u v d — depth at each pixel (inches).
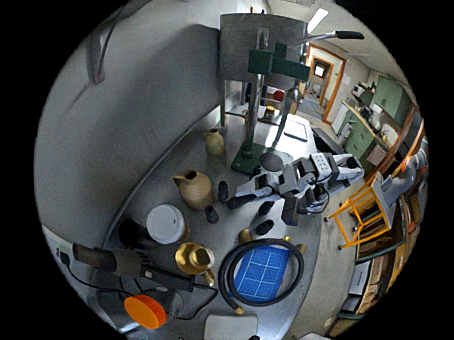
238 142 22.57
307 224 13.22
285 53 6.92
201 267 10.05
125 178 10.14
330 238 38.34
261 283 8.99
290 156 19.83
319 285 25.17
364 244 29.14
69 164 3.30
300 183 7.64
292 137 24.72
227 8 8.41
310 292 24.05
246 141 17.30
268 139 23.61
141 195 12.16
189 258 10.52
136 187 11.47
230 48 12.61
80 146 4.22
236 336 3.72
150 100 10.04
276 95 37.13
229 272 9.52
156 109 11.42
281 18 5.97
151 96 9.90
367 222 29.15
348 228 39.51
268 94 47.50
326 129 98.82
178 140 16.59
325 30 23.23
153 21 3.35
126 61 4.83
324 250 35.35
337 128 90.91
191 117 18.55
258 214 14.33
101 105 5.02
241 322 5.39
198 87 16.76
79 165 4.42
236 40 11.24
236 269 10.22
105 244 6.59
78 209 4.24
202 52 12.93
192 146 20.53
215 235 12.61
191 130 18.58
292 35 7.88
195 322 5.20
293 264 10.17
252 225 13.46
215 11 7.65
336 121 93.37
